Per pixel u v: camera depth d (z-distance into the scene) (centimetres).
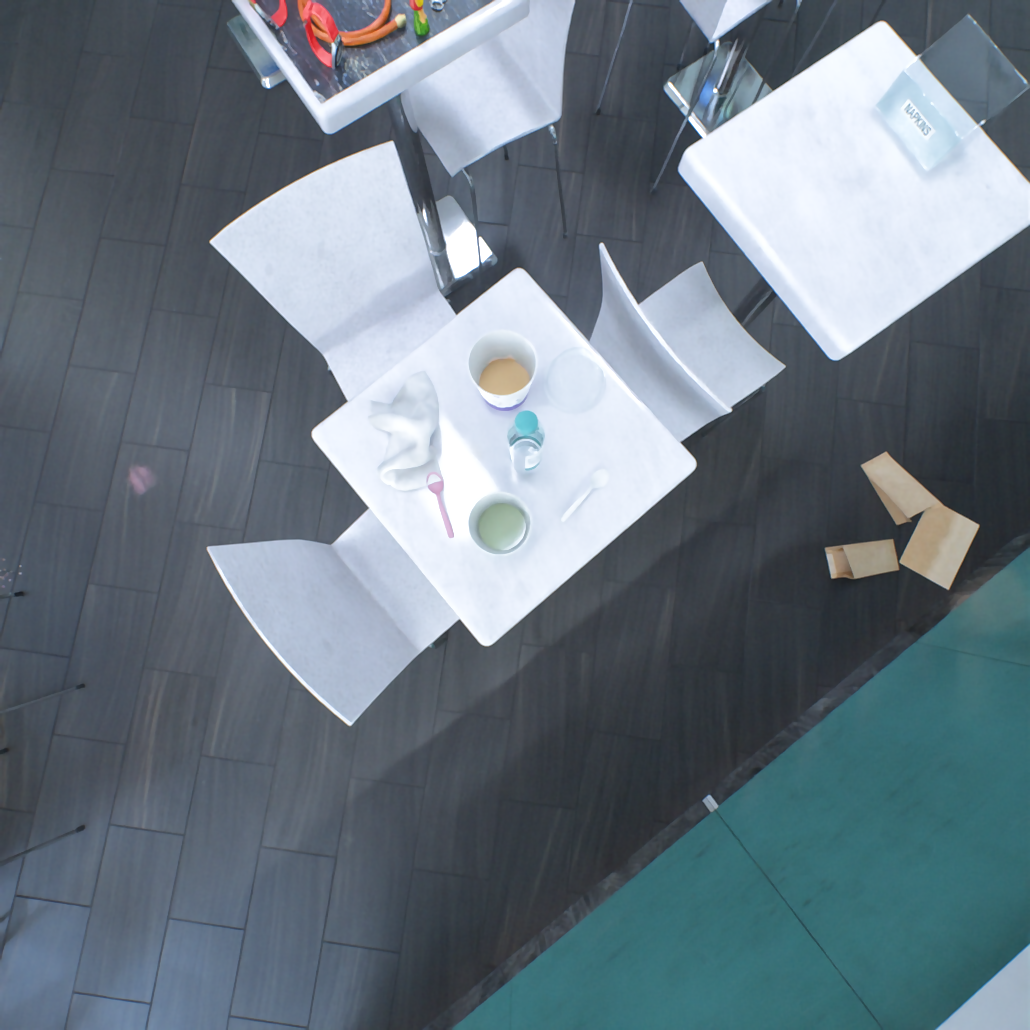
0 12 166.2
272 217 75.4
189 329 153.7
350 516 147.1
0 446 149.5
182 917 134.8
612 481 70.6
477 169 159.7
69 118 161.7
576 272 155.8
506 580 69.1
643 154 160.3
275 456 149.1
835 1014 73.3
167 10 166.2
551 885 135.7
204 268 155.9
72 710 140.9
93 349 152.9
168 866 136.3
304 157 160.2
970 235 74.9
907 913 78.5
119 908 135.1
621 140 160.9
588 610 144.0
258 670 142.1
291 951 133.9
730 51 147.5
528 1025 108.3
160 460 149.0
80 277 155.6
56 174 159.5
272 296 84.9
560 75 103.8
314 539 146.3
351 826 137.4
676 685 141.7
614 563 145.6
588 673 142.1
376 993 132.7
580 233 157.3
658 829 137.3
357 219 82.7
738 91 159.7
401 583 101.3
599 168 159.8
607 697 141.3
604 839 137.0
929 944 73.1
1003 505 147.5
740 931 94.6
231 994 132.7
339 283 91.7
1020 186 75.8
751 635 143.2
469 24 79.1
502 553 63.0
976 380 151.8
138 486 148.1
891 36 78.7
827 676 141.9
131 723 140.6
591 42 164.9
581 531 69.8
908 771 100.5
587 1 166.6
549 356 72.7
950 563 145.3
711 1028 83.0
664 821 137.7
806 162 76.2
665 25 165.6
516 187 159.0
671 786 138.6
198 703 141.1
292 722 140.5
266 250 78.6
